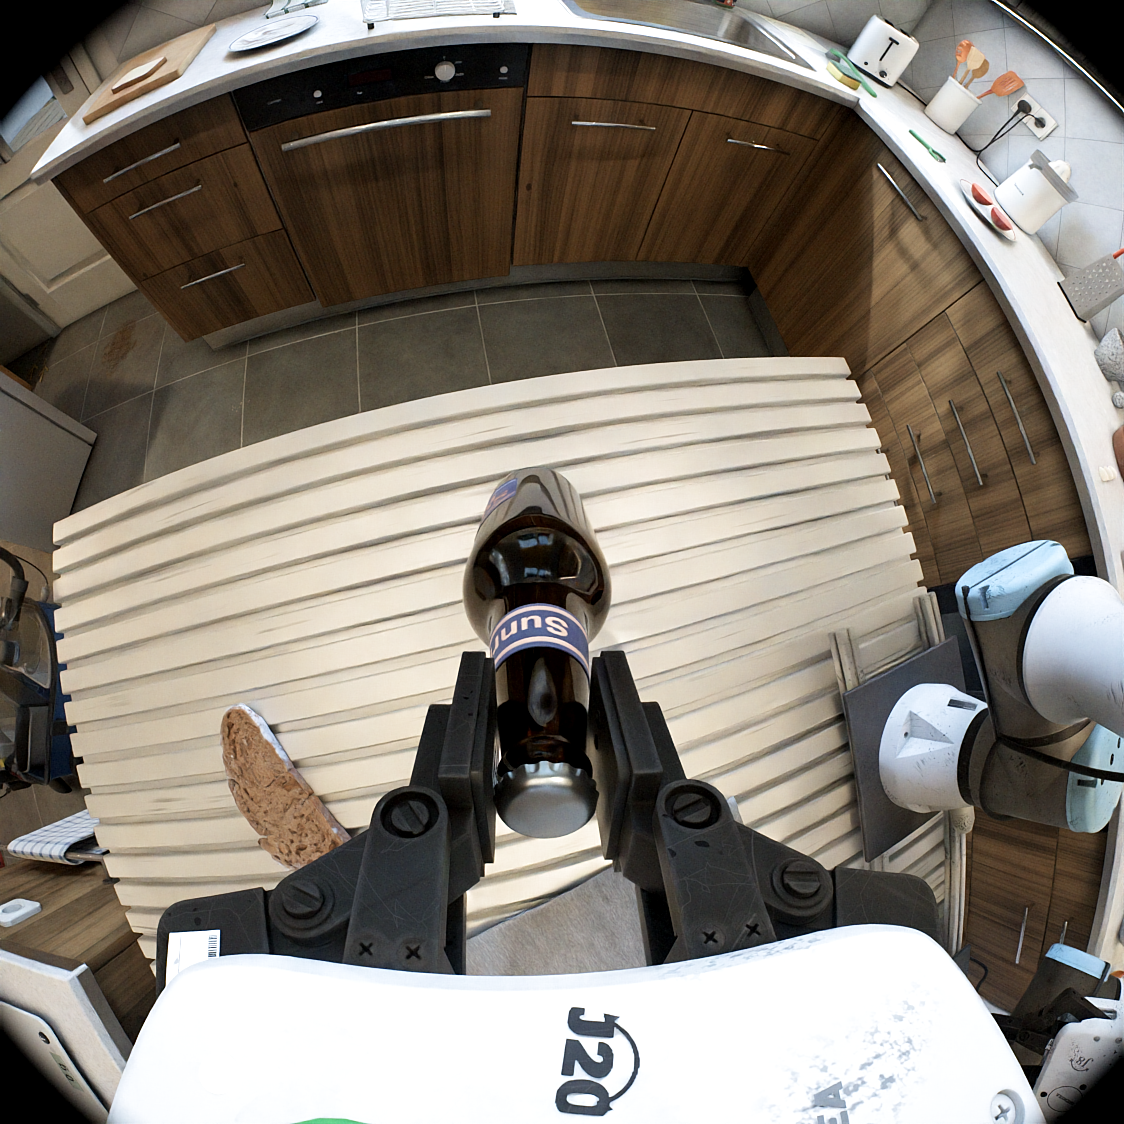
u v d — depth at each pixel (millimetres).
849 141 748
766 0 644
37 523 861
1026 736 208
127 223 566
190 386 1158
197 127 458
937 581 956
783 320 1292
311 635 330
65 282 901
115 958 267
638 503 386
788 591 396
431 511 359
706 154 875
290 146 579
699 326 1462
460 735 77
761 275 1315
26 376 1021
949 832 379
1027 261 608
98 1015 183
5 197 441
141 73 315
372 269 1077
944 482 881
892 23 555
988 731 266
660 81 651
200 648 310
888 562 435
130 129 361
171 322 926
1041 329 542
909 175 651
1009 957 629
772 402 429
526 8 494
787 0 630
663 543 384
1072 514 567
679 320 1453
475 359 1314
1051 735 193
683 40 532
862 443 440
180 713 308
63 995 165
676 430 403
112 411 1093
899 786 331
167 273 766
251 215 739
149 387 1130
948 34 519
